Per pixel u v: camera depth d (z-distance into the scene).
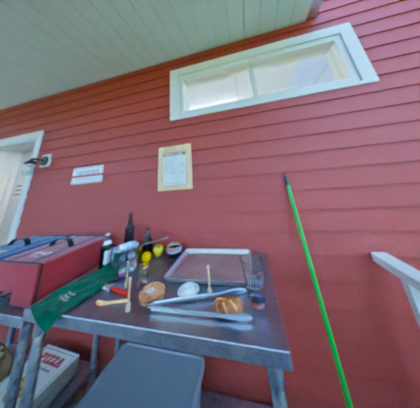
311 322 0.819
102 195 1.398
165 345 0.488
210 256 0.964
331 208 0.930
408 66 1.038
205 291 0.665
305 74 2.121
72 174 1.565
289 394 0.765
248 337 0.459
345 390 0.609
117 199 1.341
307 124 1.108
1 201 4.063
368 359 0.734
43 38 1.311
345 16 1.270
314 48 1.306
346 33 1.212
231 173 1.147
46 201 1.554
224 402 0.768
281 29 1.396
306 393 0.753
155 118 1.483
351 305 0.796
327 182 0.975
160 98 1.550
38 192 1.616
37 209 1.561
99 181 1.449
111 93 1.764
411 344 0.711
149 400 0.668
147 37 1.382
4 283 0.836
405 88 1.013
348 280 0.824
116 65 1.666
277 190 1.034
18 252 1.032
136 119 1.547
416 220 0.823
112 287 0.729
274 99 1.214
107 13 1.166
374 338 0.745
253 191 1.071
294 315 0.845
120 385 0.727
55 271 0.863
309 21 1.343
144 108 1.559
